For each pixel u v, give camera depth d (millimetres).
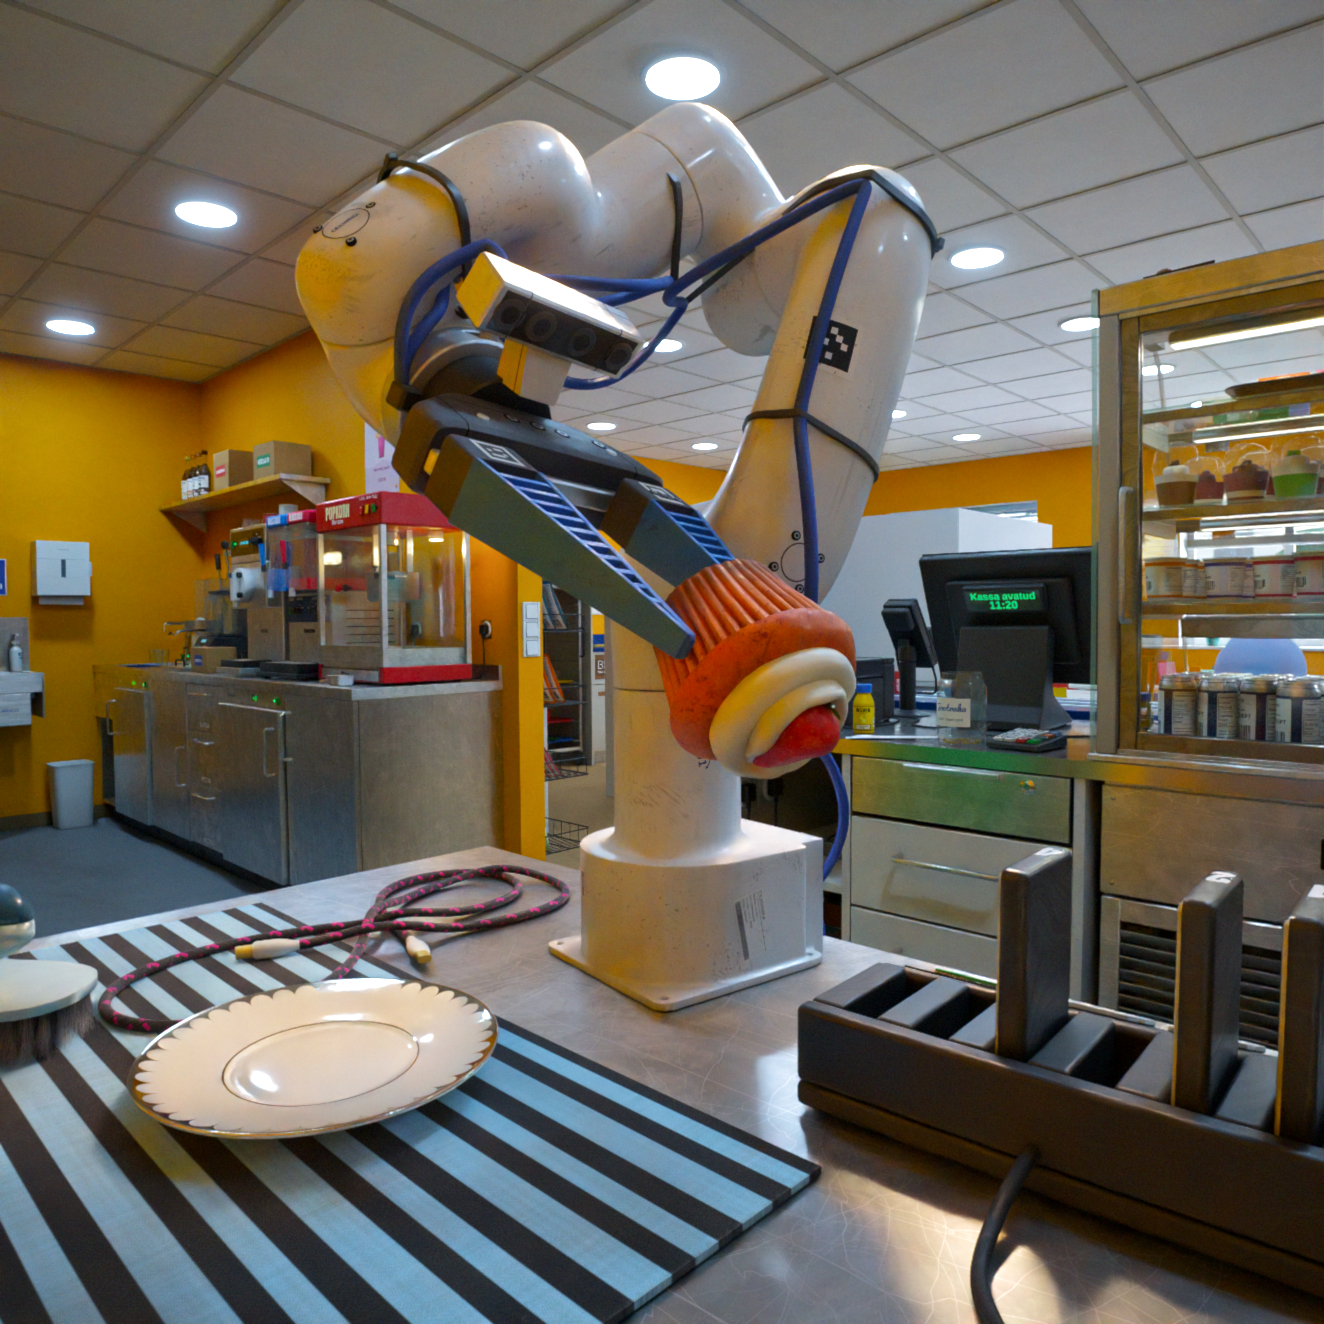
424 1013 473
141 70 2470
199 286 4116
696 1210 334
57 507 5251
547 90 2623
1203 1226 303
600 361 456
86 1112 399
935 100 2679
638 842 566
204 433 5779
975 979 471
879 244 488
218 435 5627
